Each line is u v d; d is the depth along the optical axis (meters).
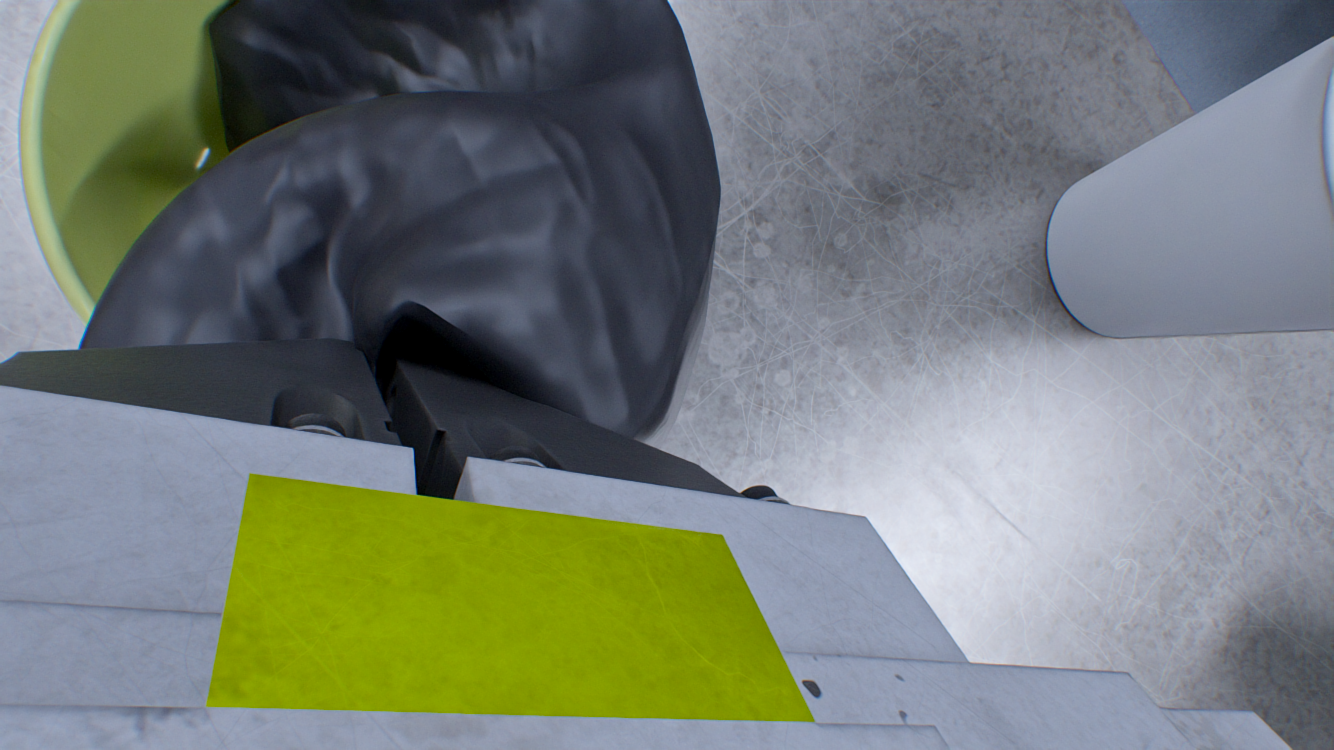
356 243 0.130
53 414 0.057
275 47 0.170
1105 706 0.073
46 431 0.056
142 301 0.119
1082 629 0.263
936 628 0.075
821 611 0.071
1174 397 0.280
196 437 0.060
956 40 0.261
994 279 0.260
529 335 0.114
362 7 0.168
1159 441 0.277
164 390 0.073
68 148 0.145
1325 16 1.588
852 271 0.245
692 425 0.228
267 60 0.172
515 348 0.113
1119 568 0.269
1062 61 0.273
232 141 0.183
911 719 0.062
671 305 0.132
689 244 0.137
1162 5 1.471
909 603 0.077
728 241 0.234
